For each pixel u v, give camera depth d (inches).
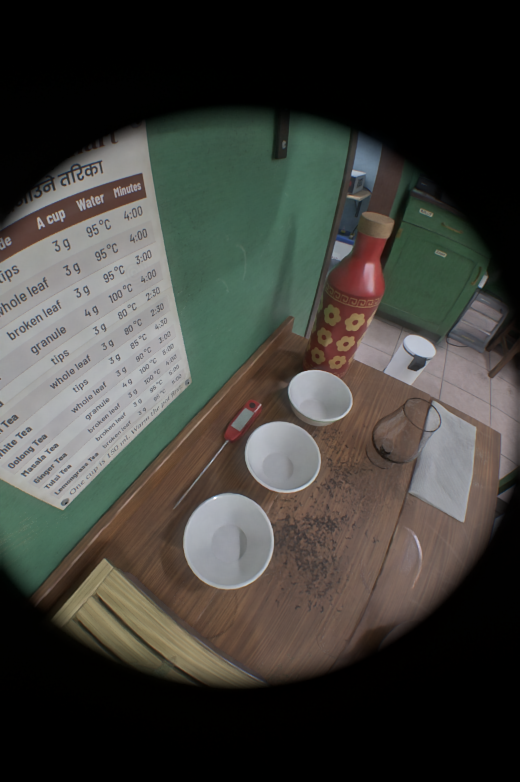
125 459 11.27
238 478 14.29
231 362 15.96
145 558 11.78
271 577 11.37
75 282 5.73
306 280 20.75
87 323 6.54
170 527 12.70
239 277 12.13
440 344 65.25
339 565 11.61
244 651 9.49
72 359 6.65
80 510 10.08
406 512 13.02
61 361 6.39
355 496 13.66
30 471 6.95
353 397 17.77
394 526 12.61
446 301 56.23
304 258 18.05
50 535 9.07
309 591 10.95
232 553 11.81
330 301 13.84
